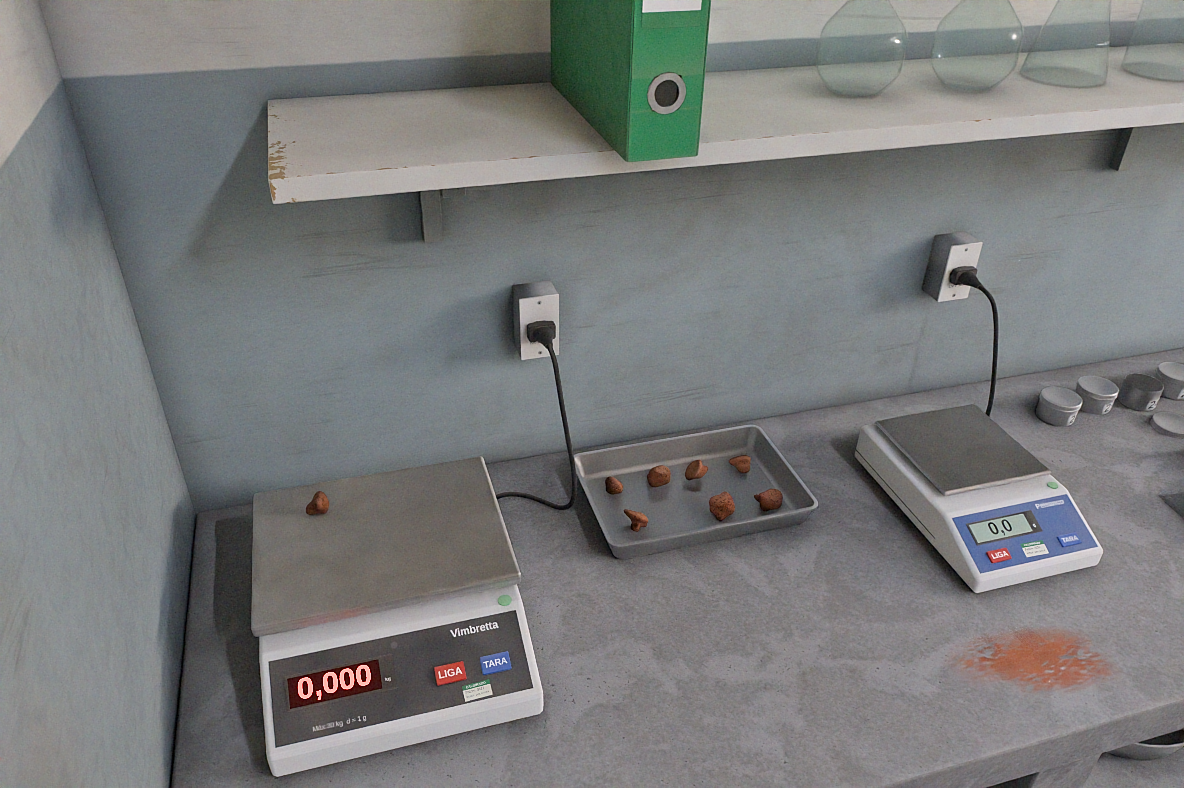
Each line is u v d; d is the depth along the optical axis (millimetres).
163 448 1148
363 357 1225
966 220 1397
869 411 1515
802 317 1408
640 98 827
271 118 953
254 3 958
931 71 1162
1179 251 1571
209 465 1248
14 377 685
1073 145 1377
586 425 1402
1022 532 1190
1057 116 1019
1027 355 1604
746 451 1414
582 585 1173
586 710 1013
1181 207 1514
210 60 975
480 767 952
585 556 1217
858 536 1259
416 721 947
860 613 1140
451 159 857
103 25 929
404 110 985
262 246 1102
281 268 1124
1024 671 1068
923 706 1025
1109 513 1308
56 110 905
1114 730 1029
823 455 1412
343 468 1315
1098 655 1090
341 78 1023
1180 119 1073
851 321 1442
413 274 1180
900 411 1517
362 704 948
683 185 1222
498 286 1225
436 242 1165
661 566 1204
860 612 1141
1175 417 1499
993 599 1164
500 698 971
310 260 1129
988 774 997
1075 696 1040
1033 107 1034
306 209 1093
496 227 1177
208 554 1209
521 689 978
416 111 982
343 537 1074
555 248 1219
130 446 990
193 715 999
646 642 1096
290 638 980
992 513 1201
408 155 864
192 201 1050
